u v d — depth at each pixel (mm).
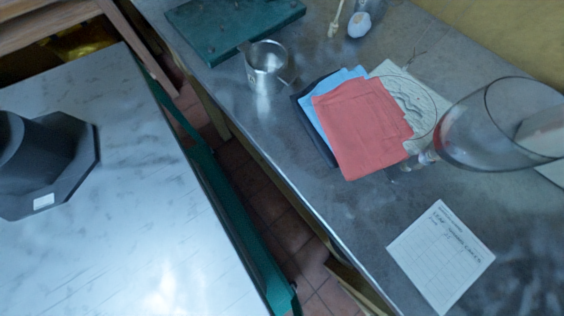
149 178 347
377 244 288
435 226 295
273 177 988
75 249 305
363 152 325
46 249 305
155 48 1454
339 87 358
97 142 372
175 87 1394
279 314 743
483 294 267
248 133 353
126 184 343
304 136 352
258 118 364
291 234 1048
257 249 823
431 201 312
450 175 328
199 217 324
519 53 405
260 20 430
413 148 345
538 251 287
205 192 349
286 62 333
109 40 1016
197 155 974
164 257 302
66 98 407
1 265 296
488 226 299
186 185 343
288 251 1018
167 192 339
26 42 727
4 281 289
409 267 275
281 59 371
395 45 437
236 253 306
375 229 296
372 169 323
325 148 334
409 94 387
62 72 432
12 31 687
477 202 312
